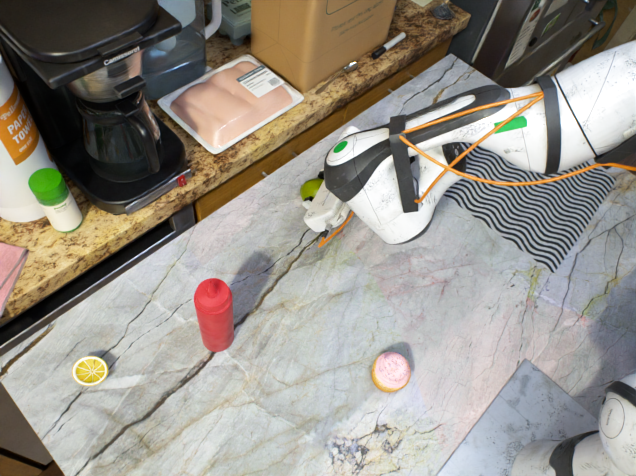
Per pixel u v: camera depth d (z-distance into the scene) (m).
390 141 0.607
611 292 0.945
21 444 1.162
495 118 0.564
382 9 1.105
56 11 0.628
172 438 0.720
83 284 0.948
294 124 1.039
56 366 0.756
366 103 1.288
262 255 0.903
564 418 0.792
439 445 0.757
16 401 0.722
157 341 0.795
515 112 0.559
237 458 0.715
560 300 0.922
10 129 0.696
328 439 0.744
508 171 1.086
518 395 0.804
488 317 0.886
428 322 0.867
